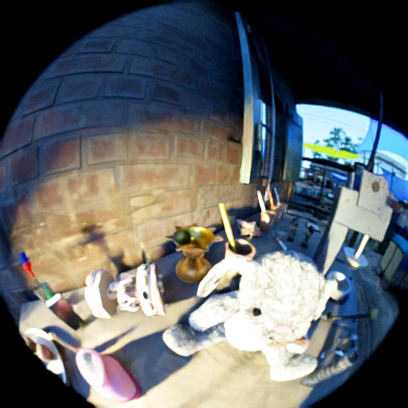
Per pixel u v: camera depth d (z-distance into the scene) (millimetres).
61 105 77
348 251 186
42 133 72
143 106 225
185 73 239
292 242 505
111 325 156
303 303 69
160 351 135
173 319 207
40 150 87
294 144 1048
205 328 148
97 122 169
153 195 342
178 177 381
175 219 423
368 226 118
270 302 84
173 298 260
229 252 287
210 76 298
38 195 113
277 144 1090
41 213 127
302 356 71
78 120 132
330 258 205
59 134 112
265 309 84
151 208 347
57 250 171
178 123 312
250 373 93
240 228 544
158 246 405
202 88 304
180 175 383
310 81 762
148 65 161
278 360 89
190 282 310
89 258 244
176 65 207
